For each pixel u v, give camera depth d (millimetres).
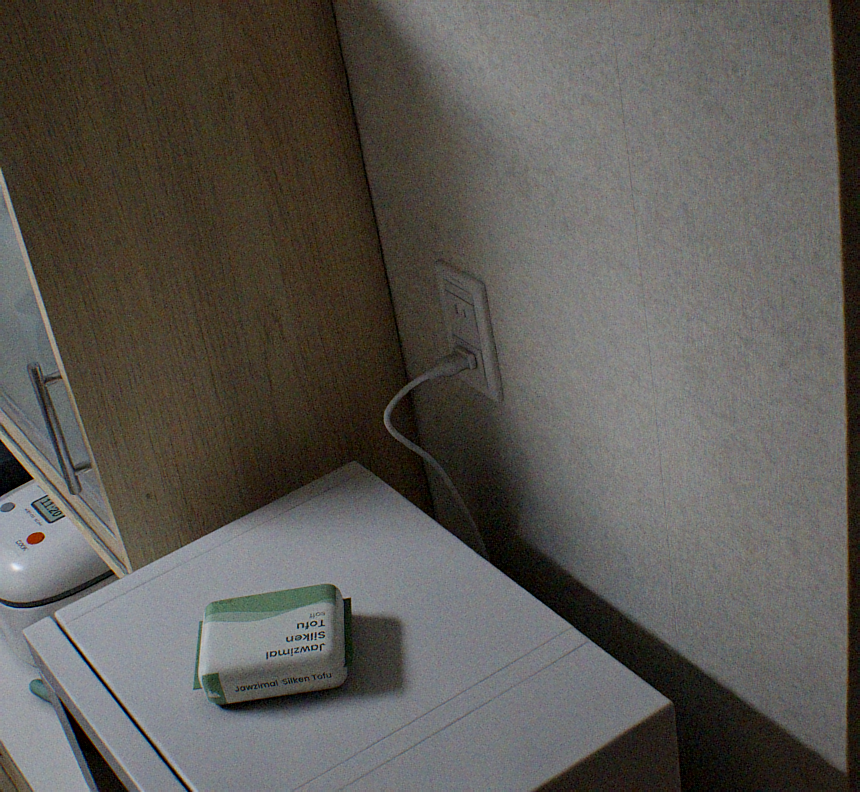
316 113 1357
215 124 1305
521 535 1466
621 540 1305
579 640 1189
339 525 1364
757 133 935
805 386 1003
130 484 1392
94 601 1324
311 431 1487
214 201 1333
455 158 1265
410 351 1500
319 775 1110
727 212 994
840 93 863
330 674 1170
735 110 943
